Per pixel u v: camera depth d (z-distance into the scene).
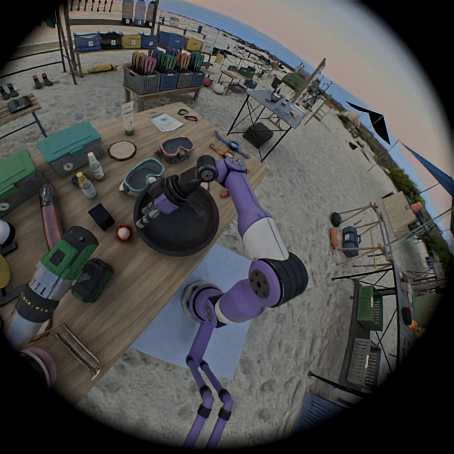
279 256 0.168
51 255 0.155
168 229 0.450
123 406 0.486
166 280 0.389
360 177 4.515
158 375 0.659
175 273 0.407
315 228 1.896
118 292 0.328
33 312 0.116
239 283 0.233
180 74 1.754
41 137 1.108
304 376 0.876
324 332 1.159
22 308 0.109
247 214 0.207
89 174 0.449
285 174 2.266
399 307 0.694
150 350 0.355
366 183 4.565
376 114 9.609
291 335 1.059
